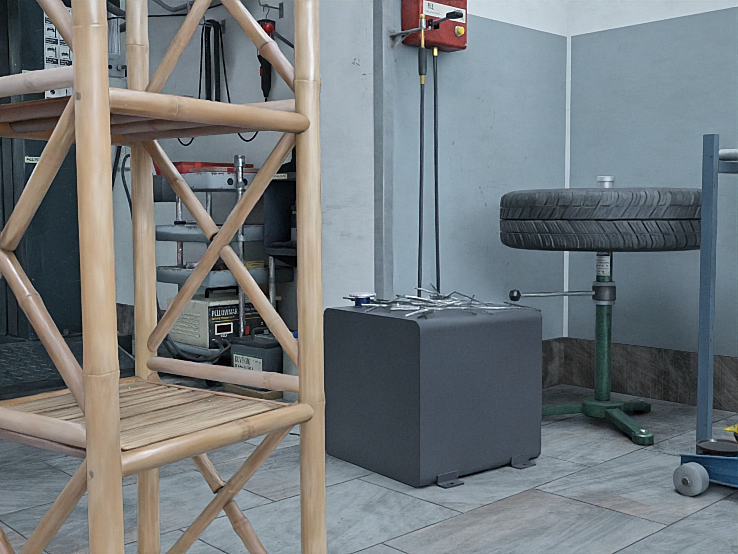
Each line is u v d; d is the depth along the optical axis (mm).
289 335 1110
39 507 1945
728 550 1679
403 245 2697
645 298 3053
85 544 1725
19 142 3696
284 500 1983
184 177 3313
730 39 2787
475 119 2900
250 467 1157
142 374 1267
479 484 2093
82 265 815
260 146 3651
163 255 4279
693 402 2933
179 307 1223
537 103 3128
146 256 1257
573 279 3264
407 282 2717
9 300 3874
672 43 2931
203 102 916
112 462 830
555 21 3178
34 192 868
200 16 1169
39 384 3251
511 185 3049
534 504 1949
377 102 2619
